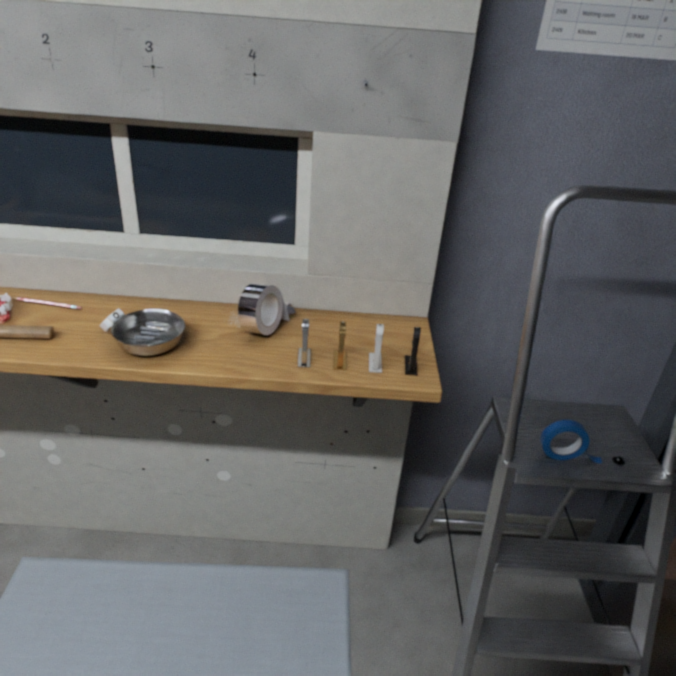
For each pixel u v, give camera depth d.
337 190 1.294
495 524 1.193
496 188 1.403
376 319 1.430
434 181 1.277
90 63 1.172
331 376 1.224
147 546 1.883
